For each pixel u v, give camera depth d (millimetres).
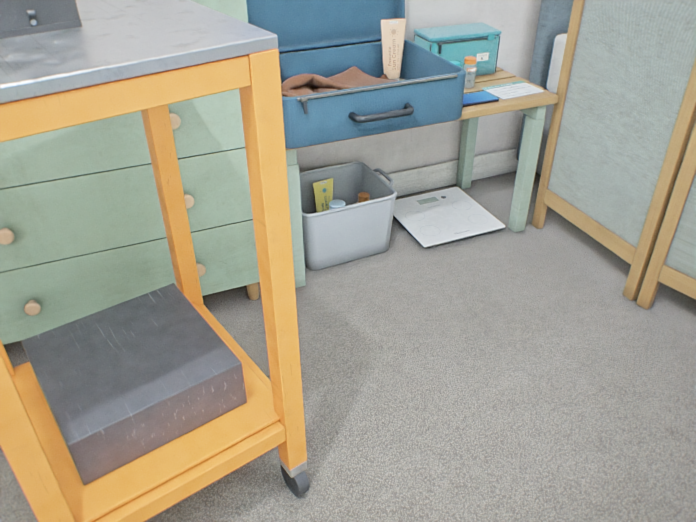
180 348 1080
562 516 1161
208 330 1119
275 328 947
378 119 1456
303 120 1427
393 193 1821
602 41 1597
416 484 1221
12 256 1333
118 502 943
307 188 1950
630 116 1568
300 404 1069
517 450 1287
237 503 1188
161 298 1199
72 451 920
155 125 1113
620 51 1550
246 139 797
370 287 1759
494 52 1876
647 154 1545
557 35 2034
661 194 1522
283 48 1682
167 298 1199
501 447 1294
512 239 1966
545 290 1743
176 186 1195
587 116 1706
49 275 1389
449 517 1161
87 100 627
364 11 1759
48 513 841
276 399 1061
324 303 1700
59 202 1312
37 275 1378
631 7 1490
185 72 676
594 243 1944
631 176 1609
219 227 1498
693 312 1659
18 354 1537
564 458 1270
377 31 1797
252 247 1566
